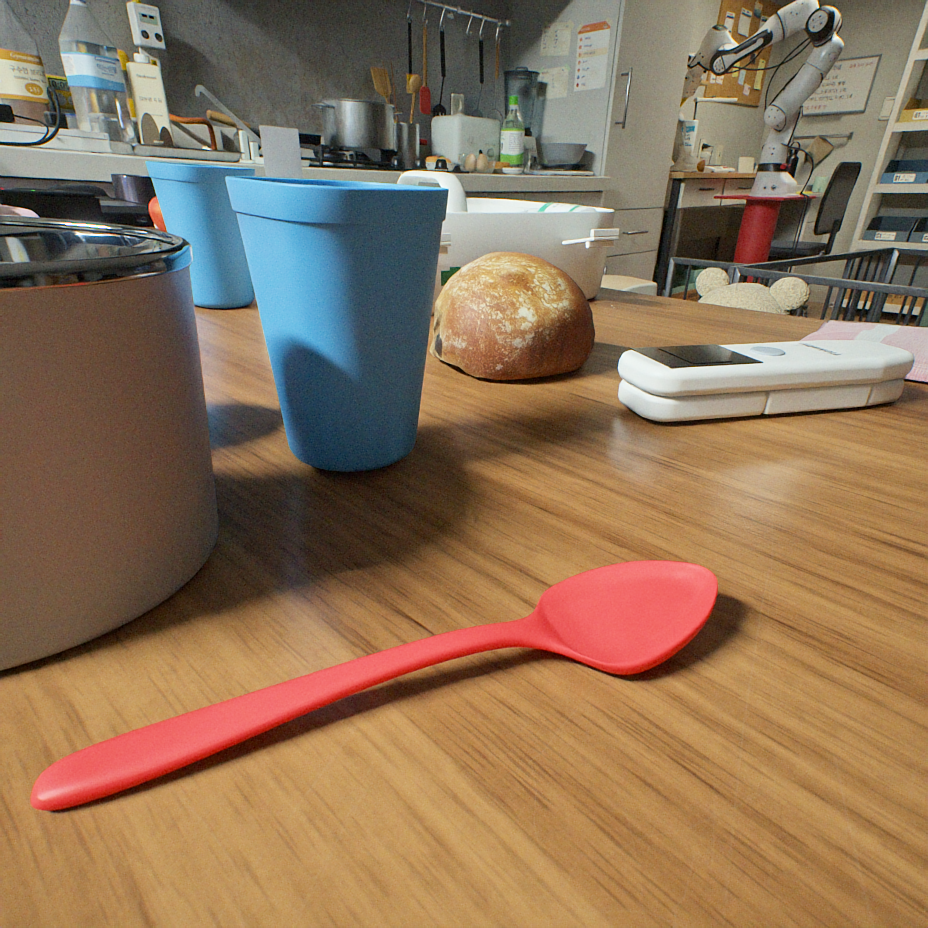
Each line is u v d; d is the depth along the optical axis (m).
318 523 0.216
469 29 2.700
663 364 0.303
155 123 1.718
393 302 0.220
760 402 0.319
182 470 0.169
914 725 0.147
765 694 0.153
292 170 0.647
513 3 2.824
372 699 0.146
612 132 2.692
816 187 4.520
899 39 4.275
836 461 0.279
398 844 0.116
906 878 0.117
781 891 0.113
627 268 3.089
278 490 0.237
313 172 1.733
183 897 0.108
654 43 2.718
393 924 0.105
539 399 0.343
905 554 0.212
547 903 0.109
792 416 0.330
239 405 0.318
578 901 0.109
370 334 0.219
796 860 0.118
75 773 0.123
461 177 2.107
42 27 1.757
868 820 0.126
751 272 1.561
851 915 0.111
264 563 0.193
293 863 0.113
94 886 0.110
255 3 2.093
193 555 0.180
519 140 2.562
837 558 0.208
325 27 2.269
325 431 0.233
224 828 0.119
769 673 0.159
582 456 0.275
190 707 0.143
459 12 2.583
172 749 0.126
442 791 0.126
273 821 0.120
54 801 0.120
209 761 0.131
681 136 3.384
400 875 0.112
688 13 2.825
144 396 0.152
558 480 0.252
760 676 0.158
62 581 0.149
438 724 0.140
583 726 0.141
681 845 0.119
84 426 0.142
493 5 2.755
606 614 0.168
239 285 0.514
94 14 1.823
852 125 4.524
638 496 0.242
